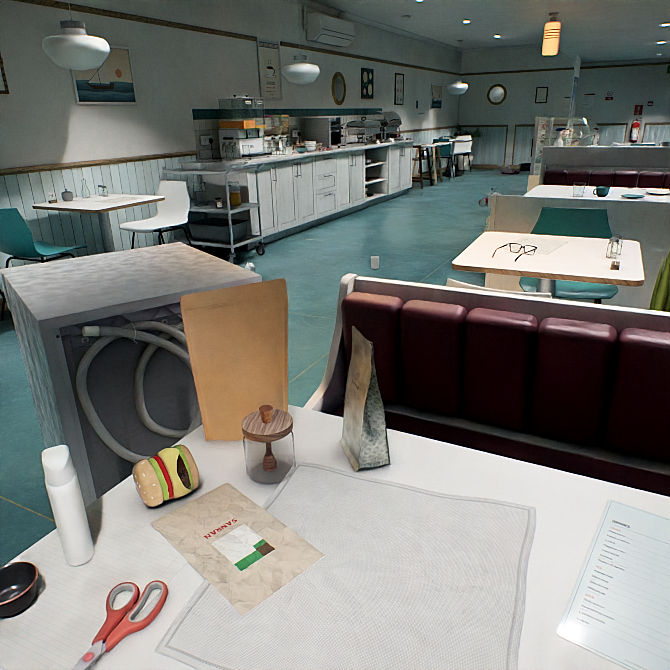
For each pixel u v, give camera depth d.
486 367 1.519
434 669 0.610
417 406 1.694
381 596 0.704
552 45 5.786
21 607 0.683
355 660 0.622
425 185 10.767
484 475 0.934
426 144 10.982
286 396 1.113
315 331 3.621
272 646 0.641
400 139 9.361
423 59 10.936
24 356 1.811
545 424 1.513
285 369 1.091
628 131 11.987
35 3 4.021
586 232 3.066
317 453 1.007
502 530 0.810
